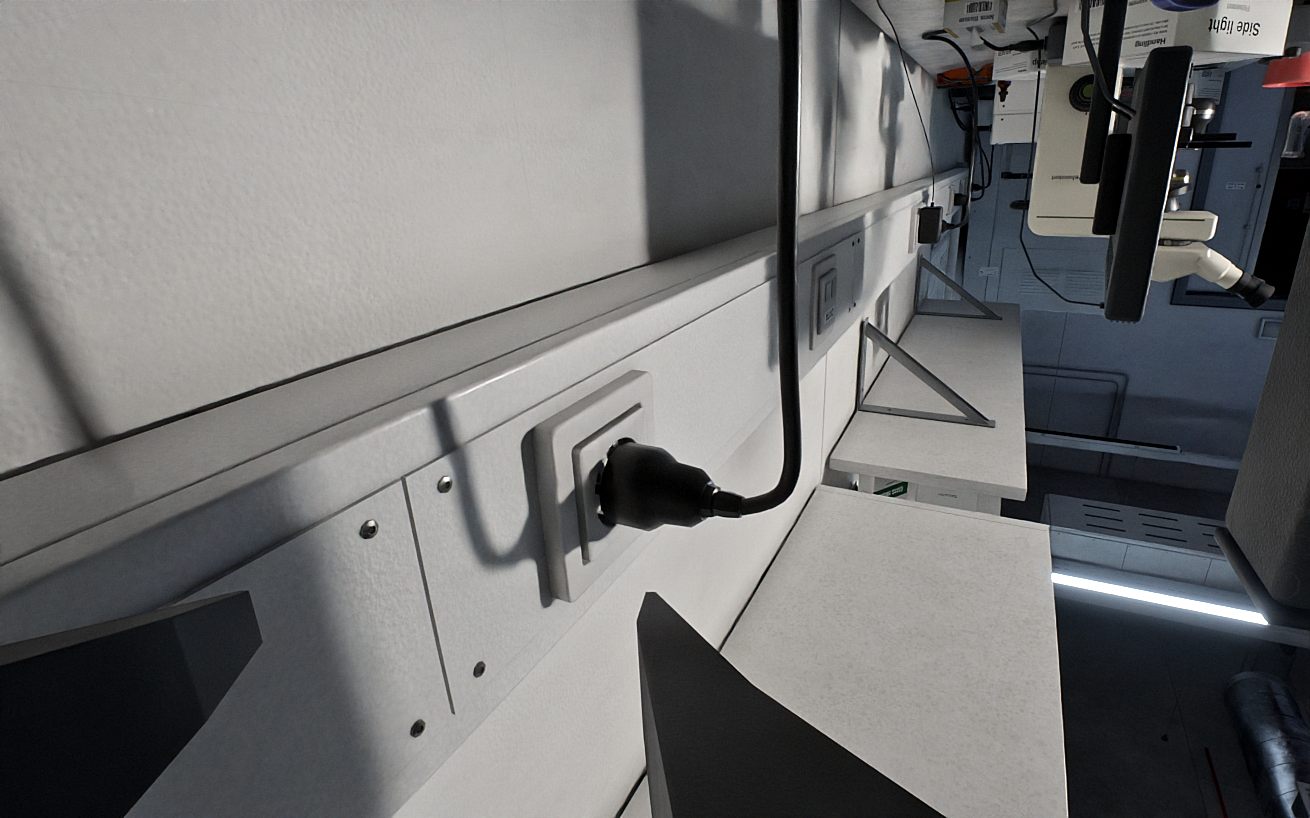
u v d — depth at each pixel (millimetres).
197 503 142
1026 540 872
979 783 535
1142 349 5332
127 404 187
